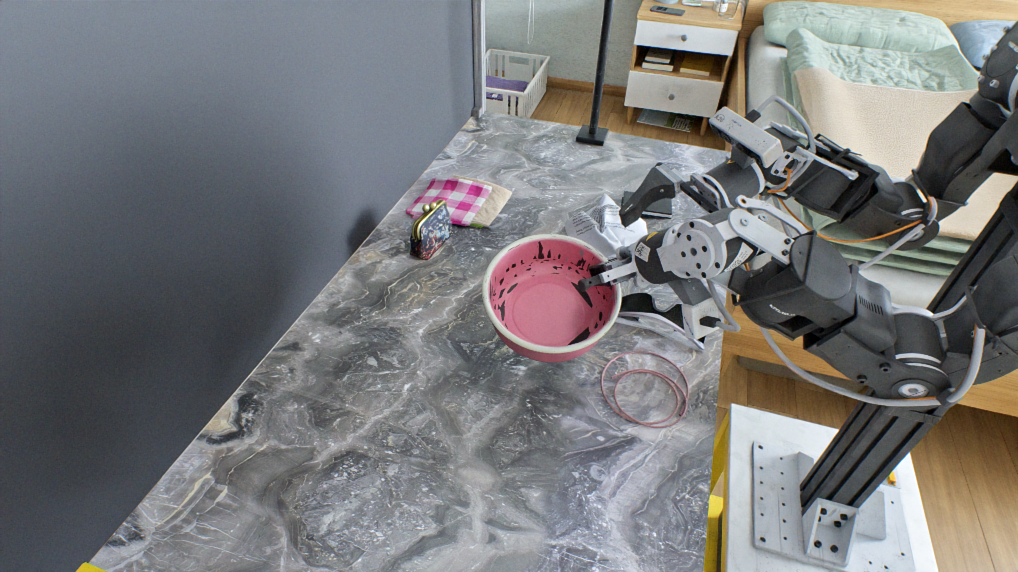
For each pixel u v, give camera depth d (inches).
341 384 28.74
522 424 27.15
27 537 19.50
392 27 34.52
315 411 27.52
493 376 29.25
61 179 17.84
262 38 24.58
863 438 30.98
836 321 20.18
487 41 130.05
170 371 23.93
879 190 27.51
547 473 25.29
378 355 30.18
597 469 25.47
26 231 17.20
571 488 24.78
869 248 53.95
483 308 32.90
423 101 40.85
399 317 32.27
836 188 27.84
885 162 60.36
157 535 23.02
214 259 24.86
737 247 20.01
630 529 23.49
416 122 40.55
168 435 24.65
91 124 18.34
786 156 26.35
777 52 97.33
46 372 18.80
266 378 28.95
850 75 80.58
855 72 80.98
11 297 17.22
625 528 23.51
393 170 38.89
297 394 28.24
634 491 24.72
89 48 17.73
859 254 55.09
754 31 109.03
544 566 22.35
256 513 23.75
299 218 30.03
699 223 20.16
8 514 18.68
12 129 16.21
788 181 27.24
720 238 19.56
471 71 48.24
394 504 24.13
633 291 34.15
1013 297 17.79
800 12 97.20
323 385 28.67
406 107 38.59
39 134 16.92
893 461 31.42
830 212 28.72
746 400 67.29
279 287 29.74
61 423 19.74
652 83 109.88
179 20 20.52
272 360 29.82
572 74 129.27
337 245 34.23
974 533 55.91
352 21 30.50
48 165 17.37
